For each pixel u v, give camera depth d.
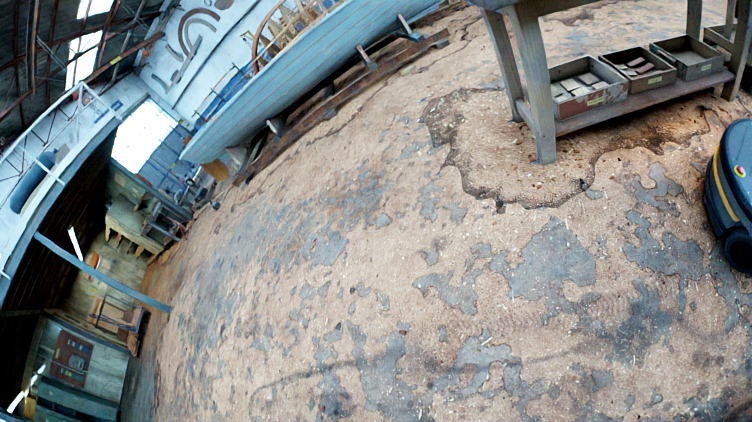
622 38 1.025
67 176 1.614
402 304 1.010
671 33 0.750
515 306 0.759
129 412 1.968
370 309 1.078
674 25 0.743
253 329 1.428
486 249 0.943
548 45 1.421
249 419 1.017
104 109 5.307
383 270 1.164
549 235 0.819
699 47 0.420
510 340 0.704
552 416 0.484
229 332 1.557
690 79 0.475
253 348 1.328
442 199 1.209
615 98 0.688
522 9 0.488
